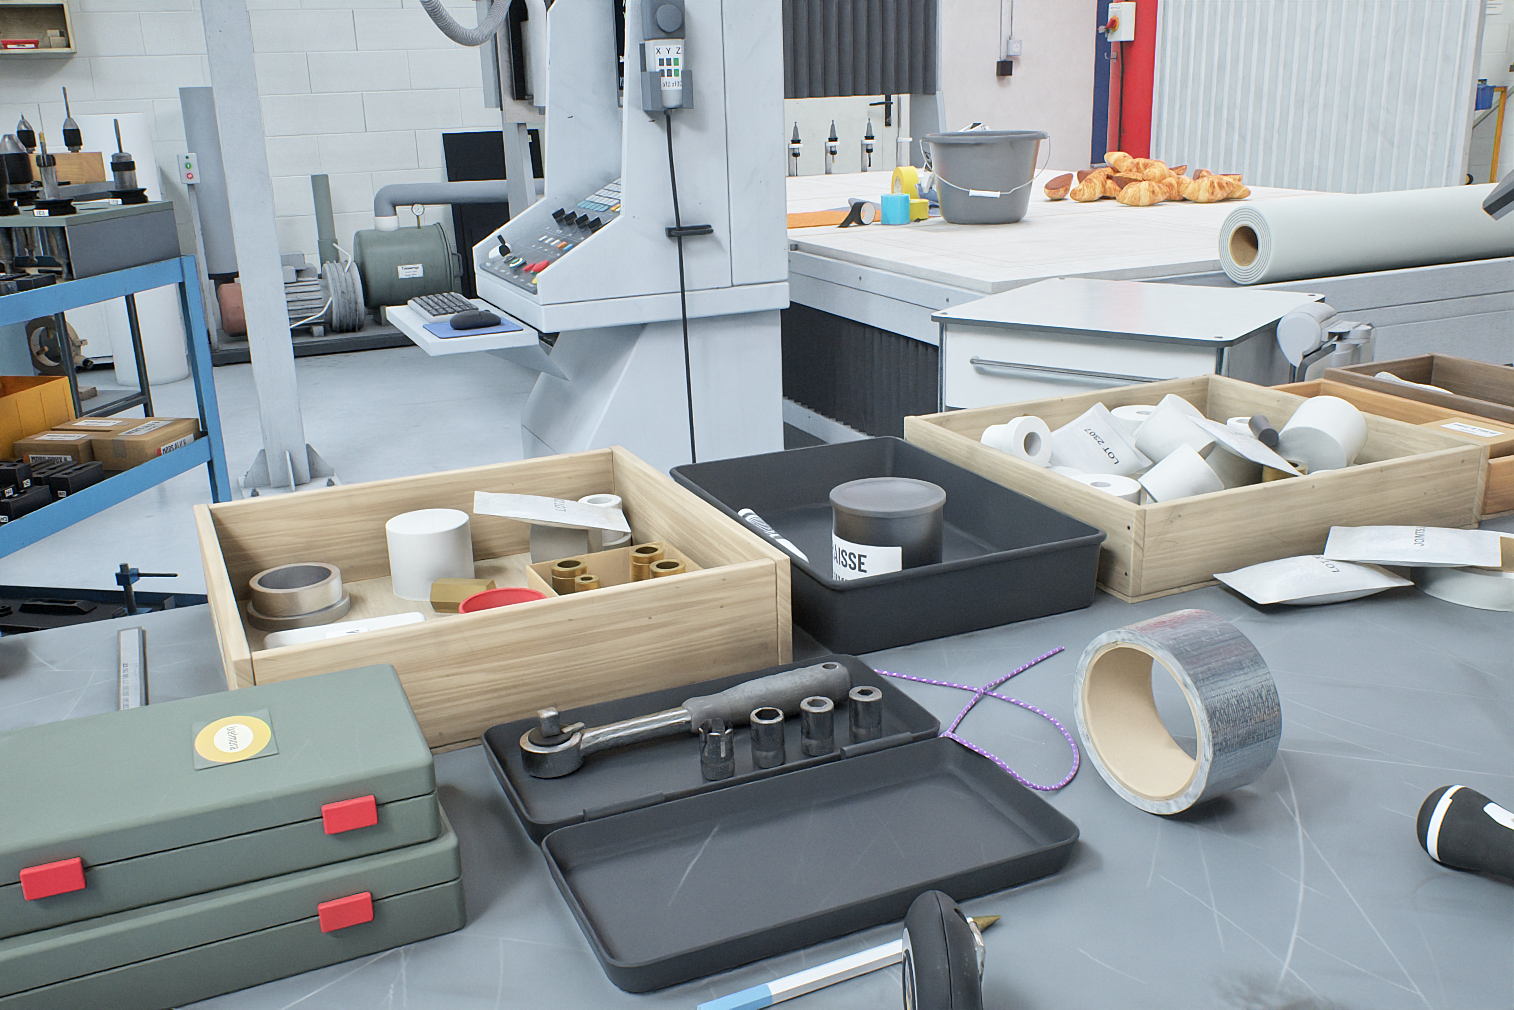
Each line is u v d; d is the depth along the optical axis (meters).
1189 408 1.191
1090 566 0.954
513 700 0.797
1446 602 0.957
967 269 3.040
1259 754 0.675
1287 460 1.133
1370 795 0.711
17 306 2.040
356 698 0.661
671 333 3.061
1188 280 3.018
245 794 0.574
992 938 0.604
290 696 0.665
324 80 7.032
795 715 0.814
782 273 3.076
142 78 6.704
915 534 0.915
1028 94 8.401
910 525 0.912
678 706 0.816
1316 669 0.859
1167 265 3.024
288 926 0.586
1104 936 0.603
